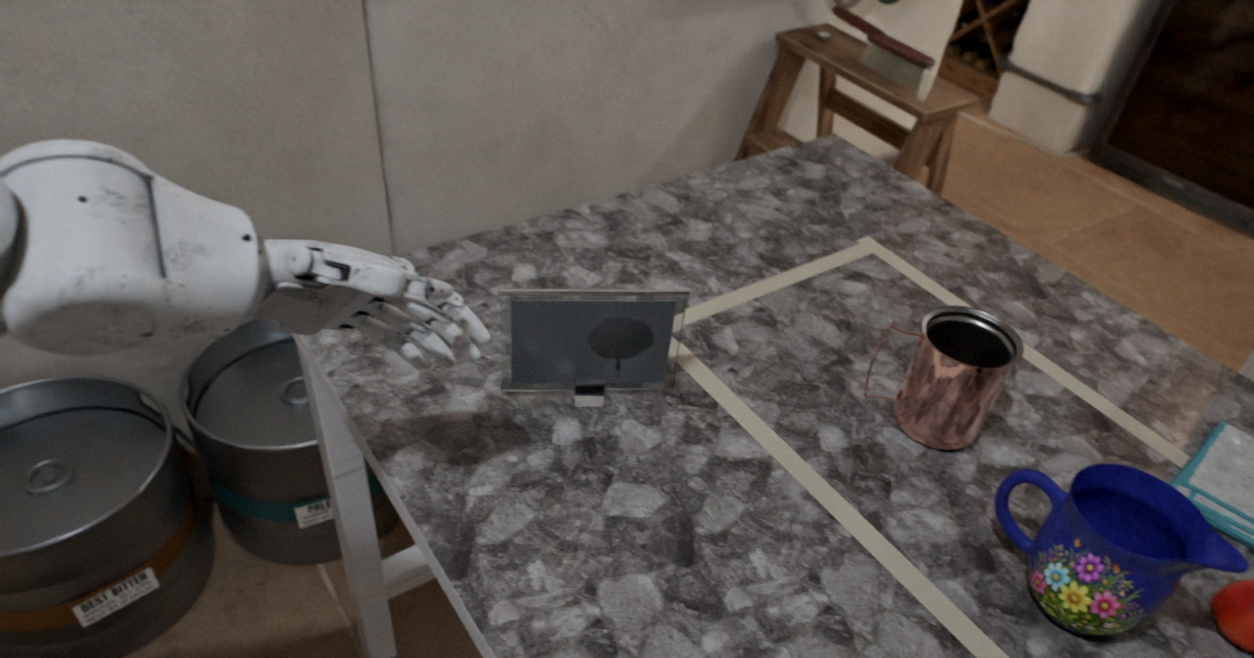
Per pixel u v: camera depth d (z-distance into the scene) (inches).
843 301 40.48
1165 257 103.07
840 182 49.16
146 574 53.06
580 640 26.15
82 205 17.56
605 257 41.62
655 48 70.83
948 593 28.57
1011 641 27.41
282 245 21.12
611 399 34.16
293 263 20.85
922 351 31.97
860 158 51.58
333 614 58.82
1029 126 124.35
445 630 58.56
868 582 28.63
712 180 48.17
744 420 33.88
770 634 26.85
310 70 56.03
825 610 27.67
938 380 31.56
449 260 40.35
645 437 32.74
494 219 71.67
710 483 31.27
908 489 31.88
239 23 52.04
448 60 61.23
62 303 16.84
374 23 57.01
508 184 70.49
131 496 50.00
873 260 43.33
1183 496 26.16
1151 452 34.47
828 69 72.18
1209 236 107.67
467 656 57.28
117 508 49.33
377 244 66.57
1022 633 27.66
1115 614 25.70
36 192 17.47
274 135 57.18
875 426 34.26
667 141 77.55
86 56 48.66
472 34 61.09
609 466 31.48
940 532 30.49
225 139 55.56
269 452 53.80
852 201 47.63
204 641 56.64
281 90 55.74
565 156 72.07
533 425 32.73
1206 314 94.73
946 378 31.29
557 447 31.98
